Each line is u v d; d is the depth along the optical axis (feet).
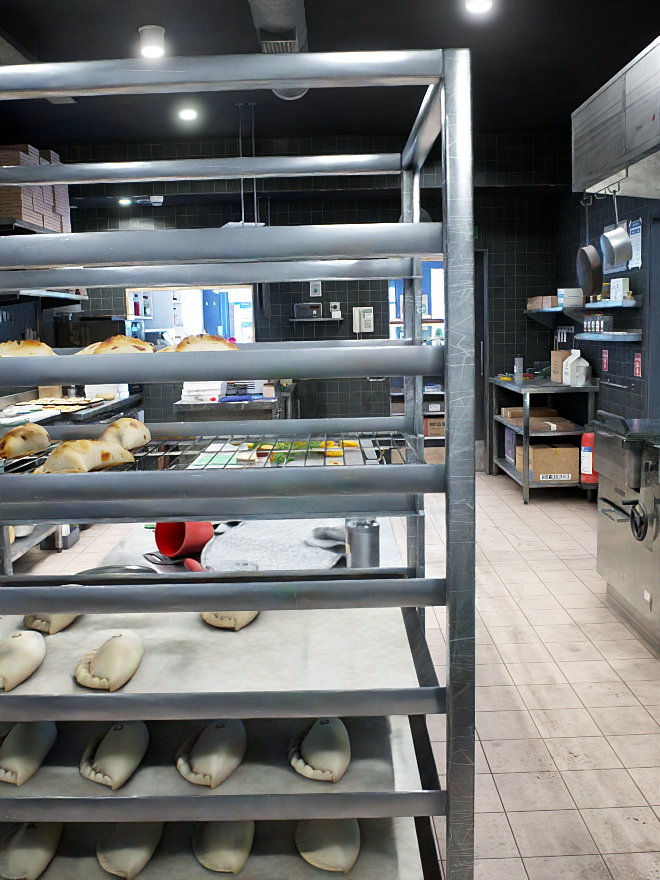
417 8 13.183
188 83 2.302
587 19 13.760
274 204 24.055
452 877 2.627
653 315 16.913
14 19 13.041
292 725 3.307
